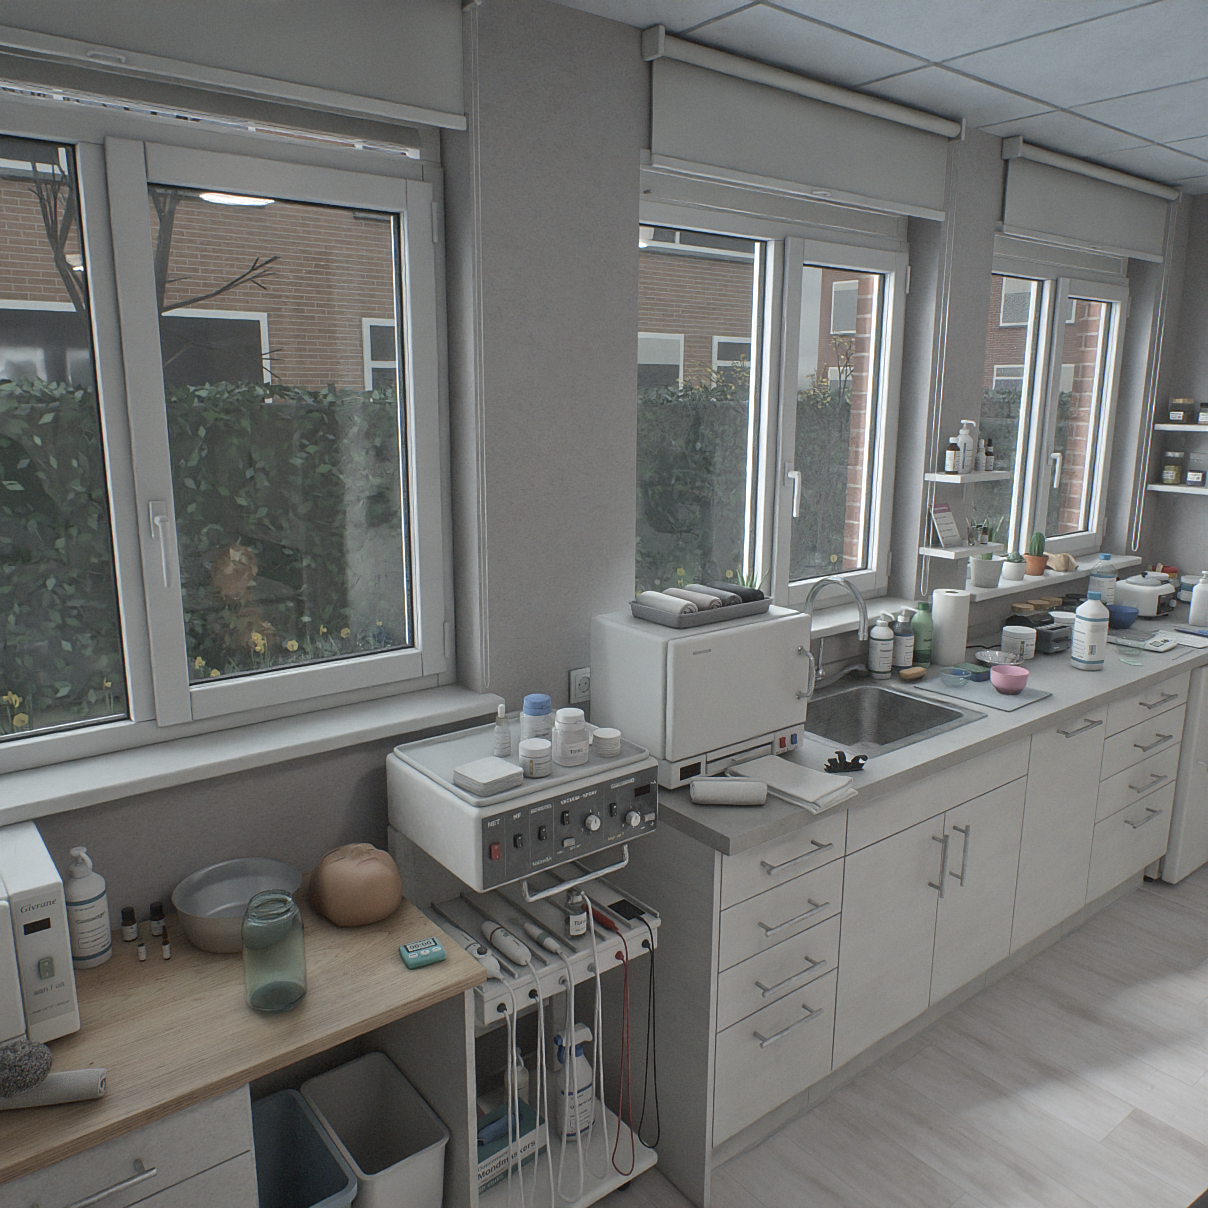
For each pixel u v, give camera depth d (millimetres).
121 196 1681
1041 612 3725
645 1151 2146
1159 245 3832
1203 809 3524
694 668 2082
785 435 2822
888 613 2931
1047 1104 2459
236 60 1666
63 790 1672
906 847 2395
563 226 2146
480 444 2107
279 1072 2023
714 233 2596
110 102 1721
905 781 2270
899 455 3194
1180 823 3434
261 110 1820
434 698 2181
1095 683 2940
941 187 2920
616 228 2234
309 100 1746
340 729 1980
